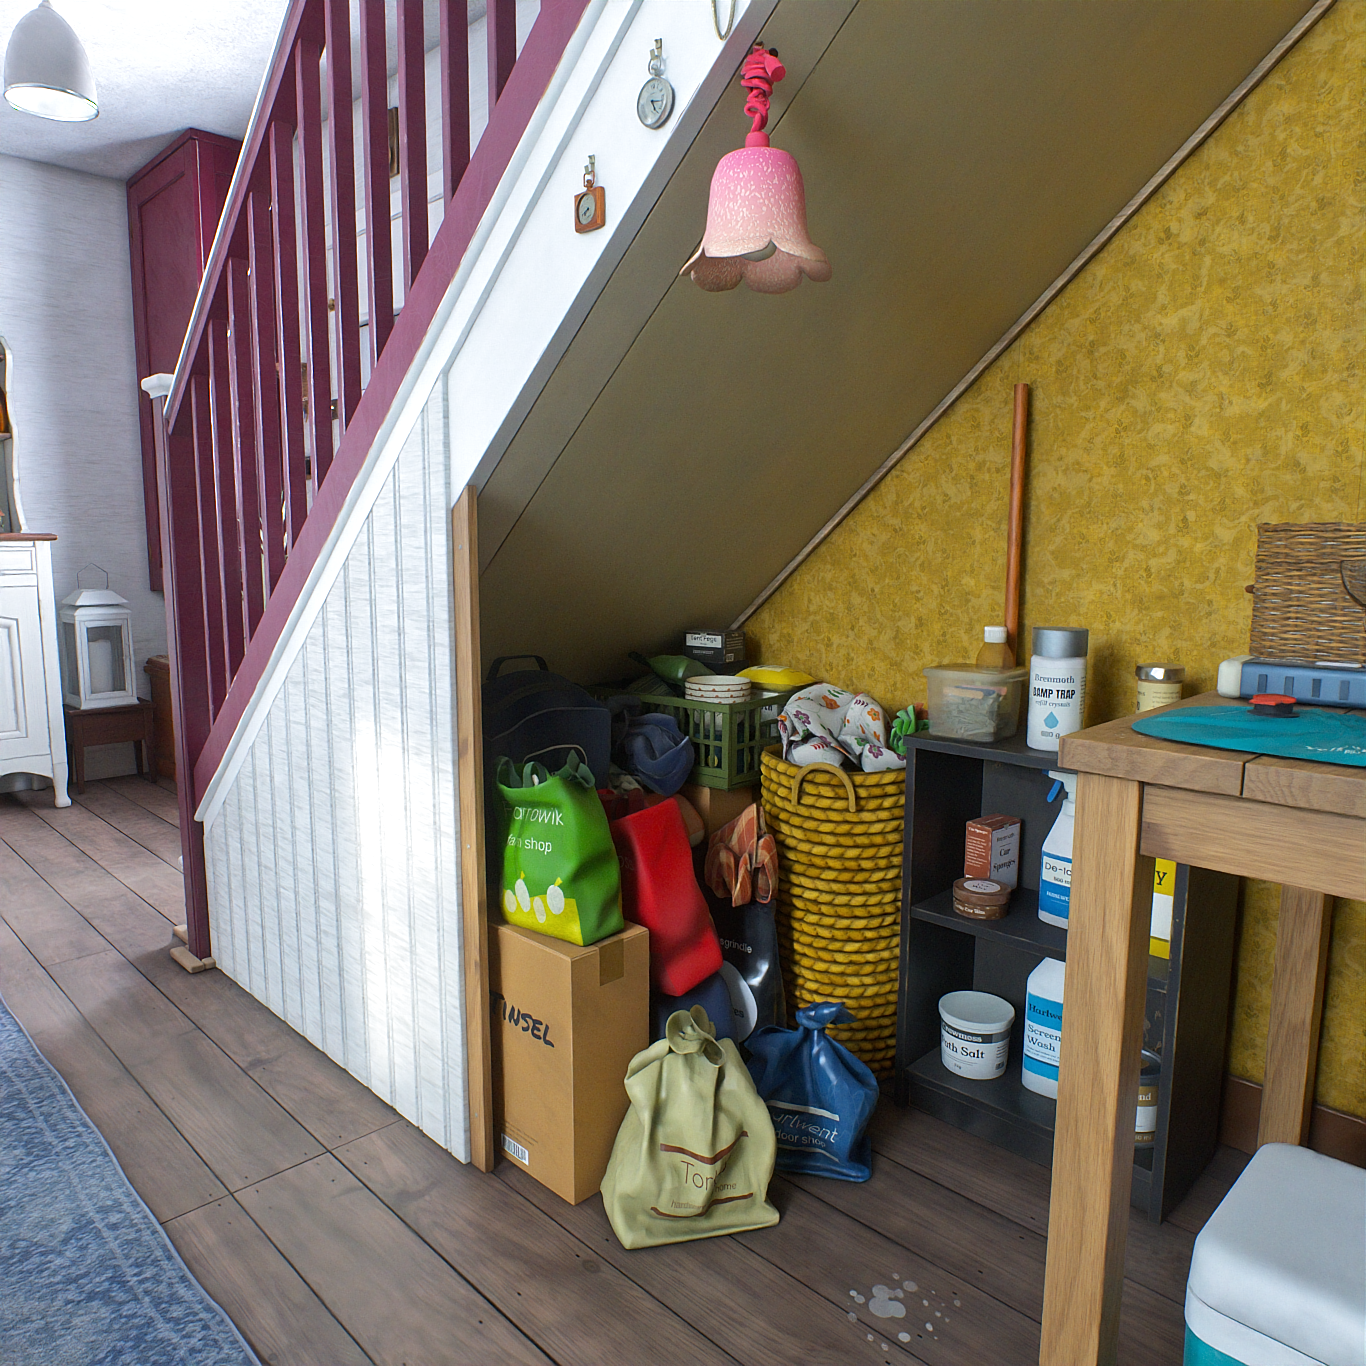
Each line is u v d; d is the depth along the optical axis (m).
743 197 0.988
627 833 1.535
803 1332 1.223
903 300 1.517
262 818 2.000
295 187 3.621
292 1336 1.212
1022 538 1.774
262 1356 1.180
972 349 1.739
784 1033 1.555
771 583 2.170
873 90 1.138
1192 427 1.557
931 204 1.357
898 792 1.714
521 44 2.635
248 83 3.134
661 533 1.770
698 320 1.335
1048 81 1.259
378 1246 1.373
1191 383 1.551
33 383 3.829
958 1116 1.660
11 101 2.294
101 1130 1.638
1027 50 1.196
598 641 2.019
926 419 1.866
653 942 1.559
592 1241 1.386
